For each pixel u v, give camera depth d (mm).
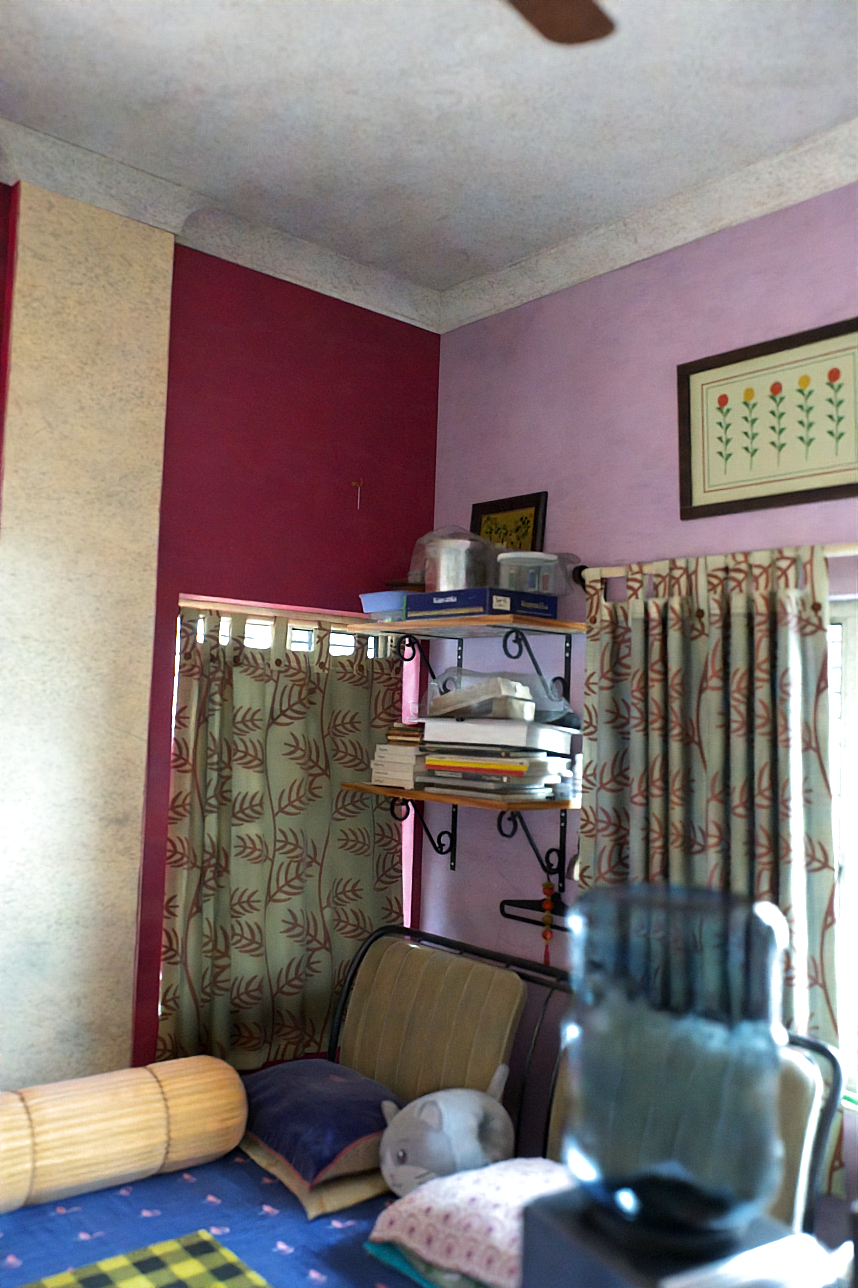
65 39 2174
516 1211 1989
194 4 2051
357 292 3287
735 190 2643
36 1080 2555
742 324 2649
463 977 2774
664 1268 1210
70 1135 2303
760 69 2190
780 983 2387
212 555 2952
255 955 2970
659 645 2589
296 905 3090
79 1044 2626
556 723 2916
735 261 2677
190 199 2812
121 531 2730
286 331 3130
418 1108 2343
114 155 2628
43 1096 2350
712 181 2636
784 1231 1309
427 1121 2329
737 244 2676
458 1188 2102
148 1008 2795
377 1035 2911
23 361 2576
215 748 2982
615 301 2966
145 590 2770
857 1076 2391
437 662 3431
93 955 2655
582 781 2831
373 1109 2553
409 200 2805
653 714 2590
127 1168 2374
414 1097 2755
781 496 2507
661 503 2799
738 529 2617
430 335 3501
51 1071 2579
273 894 3071
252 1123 2633
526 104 2346
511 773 2767
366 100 2352
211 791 2967
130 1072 2510
